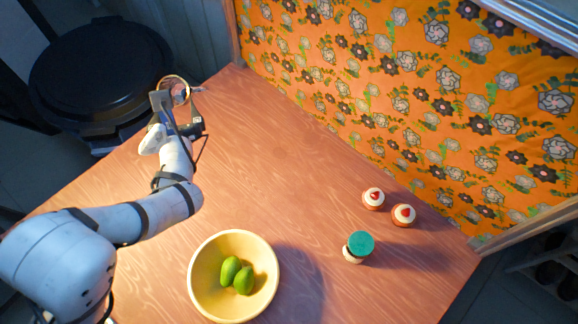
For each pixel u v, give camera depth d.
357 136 1.208
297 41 1.091
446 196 1.080
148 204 0.596
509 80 0.692
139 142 1.282
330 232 1.141
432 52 0.773
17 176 2.027
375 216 1.165
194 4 1.550
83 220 0.456
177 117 1.330
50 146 2.112
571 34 0.543
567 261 1.469
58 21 2.554
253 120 1.326
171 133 0.842
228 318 0.949
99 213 0.513
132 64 1.447
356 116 1.134
